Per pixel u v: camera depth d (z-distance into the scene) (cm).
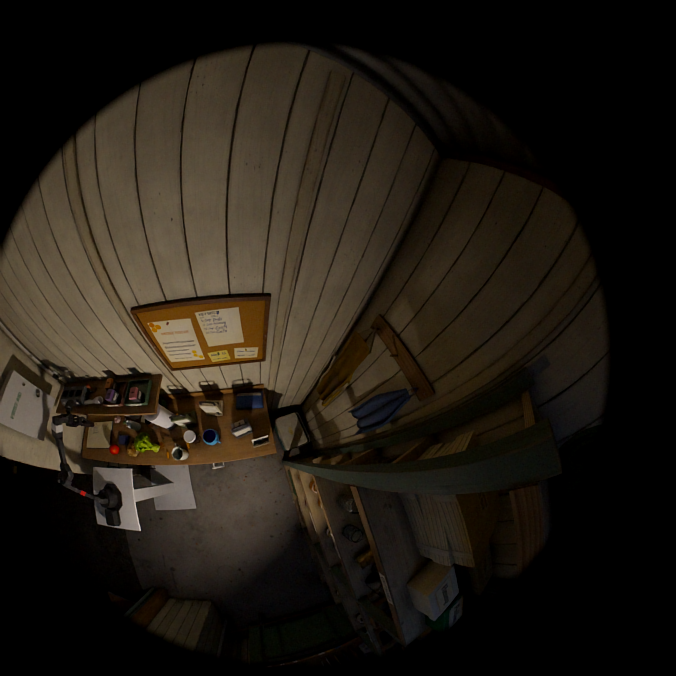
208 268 38.7
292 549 90.6
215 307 49.6
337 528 41.8
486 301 22.9
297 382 126.4
